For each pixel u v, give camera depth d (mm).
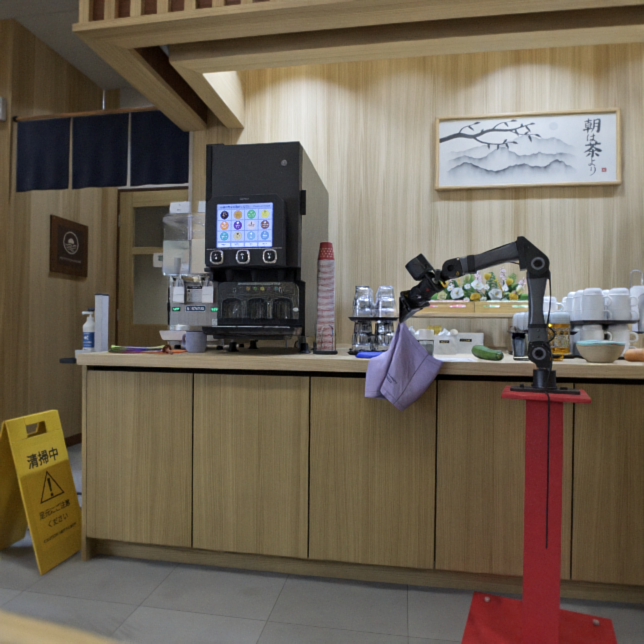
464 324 2657
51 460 1982
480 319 2643
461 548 1676
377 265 2736
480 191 2647
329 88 2788
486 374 1638
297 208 1882
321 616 1570
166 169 2996
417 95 2706
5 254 3132
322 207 2433
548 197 2589
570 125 2558
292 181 1886
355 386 1741
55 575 1799
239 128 2875
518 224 2613
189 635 1461
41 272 3439
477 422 1671
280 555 1782
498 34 1922
